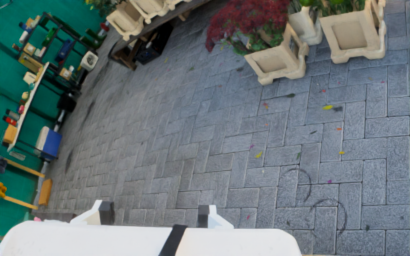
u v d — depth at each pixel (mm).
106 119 2182
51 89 2413
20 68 1869
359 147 1401
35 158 2396
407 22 1574
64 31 2325
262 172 1487
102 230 126
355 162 1382
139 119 1966
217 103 1732
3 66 1548
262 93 1652
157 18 1807
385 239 1257
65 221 698
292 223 1366
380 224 1275
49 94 2506
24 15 1638
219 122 1676
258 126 1582
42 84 2236
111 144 2011
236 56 1834
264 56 1443
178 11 1705
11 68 1704
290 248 183
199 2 1649
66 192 2115
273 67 1567
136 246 130
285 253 177
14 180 2010
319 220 1341
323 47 1656
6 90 1713
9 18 1385
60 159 2395
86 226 122
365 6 1237
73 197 2029
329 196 1364
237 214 1452
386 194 1309
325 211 1347
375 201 1308
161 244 141
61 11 2305
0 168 1697
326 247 1298
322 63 1613
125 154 1892
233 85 1745
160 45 2245
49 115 2574
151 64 2193
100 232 124
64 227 111
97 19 3104
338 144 1429
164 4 1735
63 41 2439
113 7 1485
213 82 1812
